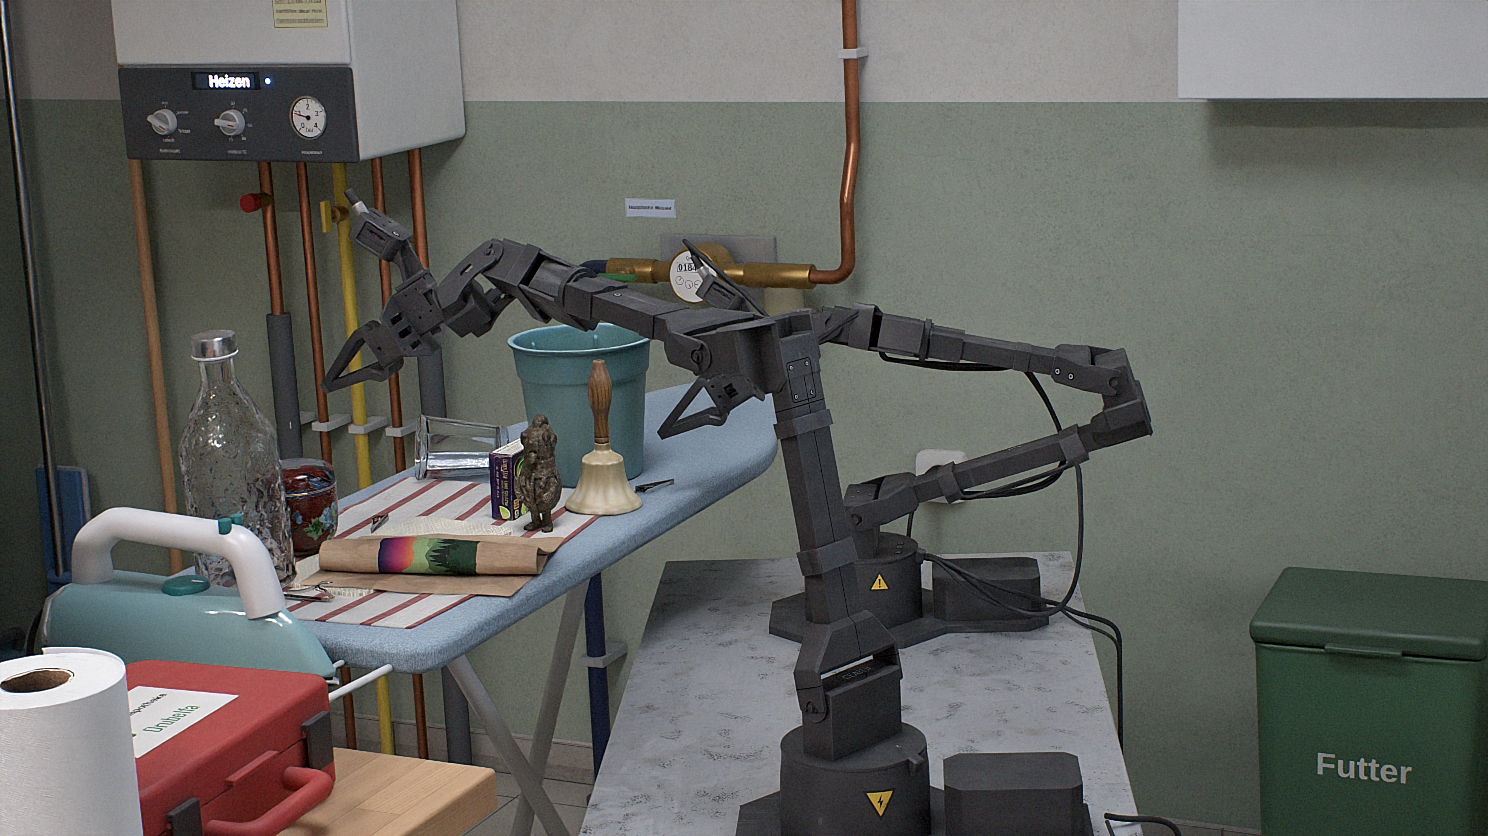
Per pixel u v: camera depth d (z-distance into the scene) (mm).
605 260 3787
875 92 3610
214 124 3727
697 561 2823
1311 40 3163
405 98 3746
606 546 2413
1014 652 2455
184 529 2090
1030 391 3615
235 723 1736
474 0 3863
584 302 2095
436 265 4009
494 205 3935
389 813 1791
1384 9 3115
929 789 1985
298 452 4137
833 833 1954
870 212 3657
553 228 3898
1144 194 3471
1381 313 3368
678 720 2303
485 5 3856
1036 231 3553
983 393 3648
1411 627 3148
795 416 1948
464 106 3915
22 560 4552
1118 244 3504
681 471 2679
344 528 2502
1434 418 3371
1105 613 3648
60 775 1474
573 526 2469
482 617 2197
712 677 2420
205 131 3737
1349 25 3138
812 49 3636
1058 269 3552
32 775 1469
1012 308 3596
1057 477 2558
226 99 3707
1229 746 3613
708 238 3769
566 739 4122
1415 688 3148
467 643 2170
